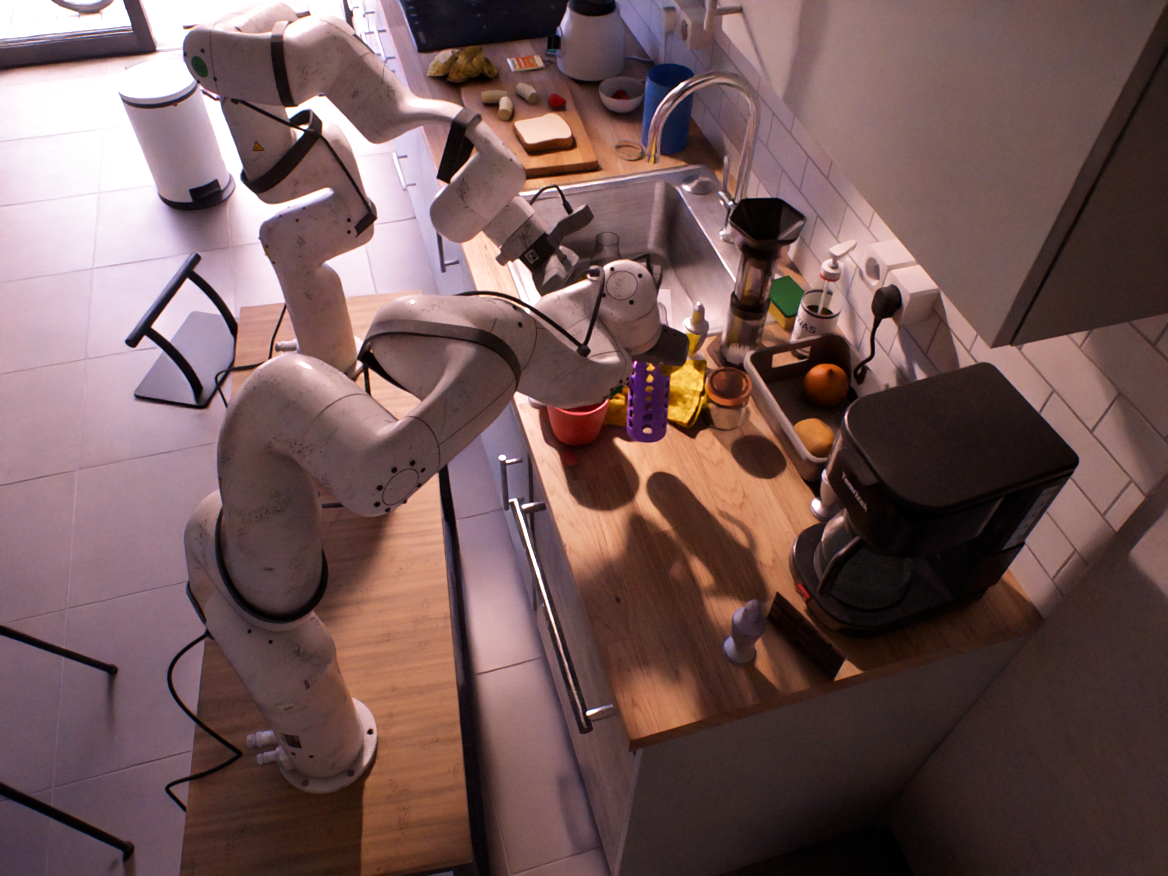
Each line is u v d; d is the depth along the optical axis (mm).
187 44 1113
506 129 2009
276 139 1269
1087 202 655
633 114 2107
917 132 795
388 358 804
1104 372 1066
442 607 1283
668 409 1486
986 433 1064
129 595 2271
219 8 4320
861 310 1559
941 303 1339
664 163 1978
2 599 2252
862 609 1221
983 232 740
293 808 1099
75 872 1851
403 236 3242
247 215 3297
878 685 1265
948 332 1337
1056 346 1132
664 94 1896
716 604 1266
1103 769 1222
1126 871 1220
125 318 2925
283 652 898
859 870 1894
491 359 778
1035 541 1246
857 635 1220
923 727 1497
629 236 2012
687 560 1312
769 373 1526
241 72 1097
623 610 1256
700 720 1157
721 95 1924
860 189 901
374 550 1342
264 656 897
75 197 3339
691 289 1931
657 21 2185
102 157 3511
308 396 756
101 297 2987
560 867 1882
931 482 1014
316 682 936
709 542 1333
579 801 1970
